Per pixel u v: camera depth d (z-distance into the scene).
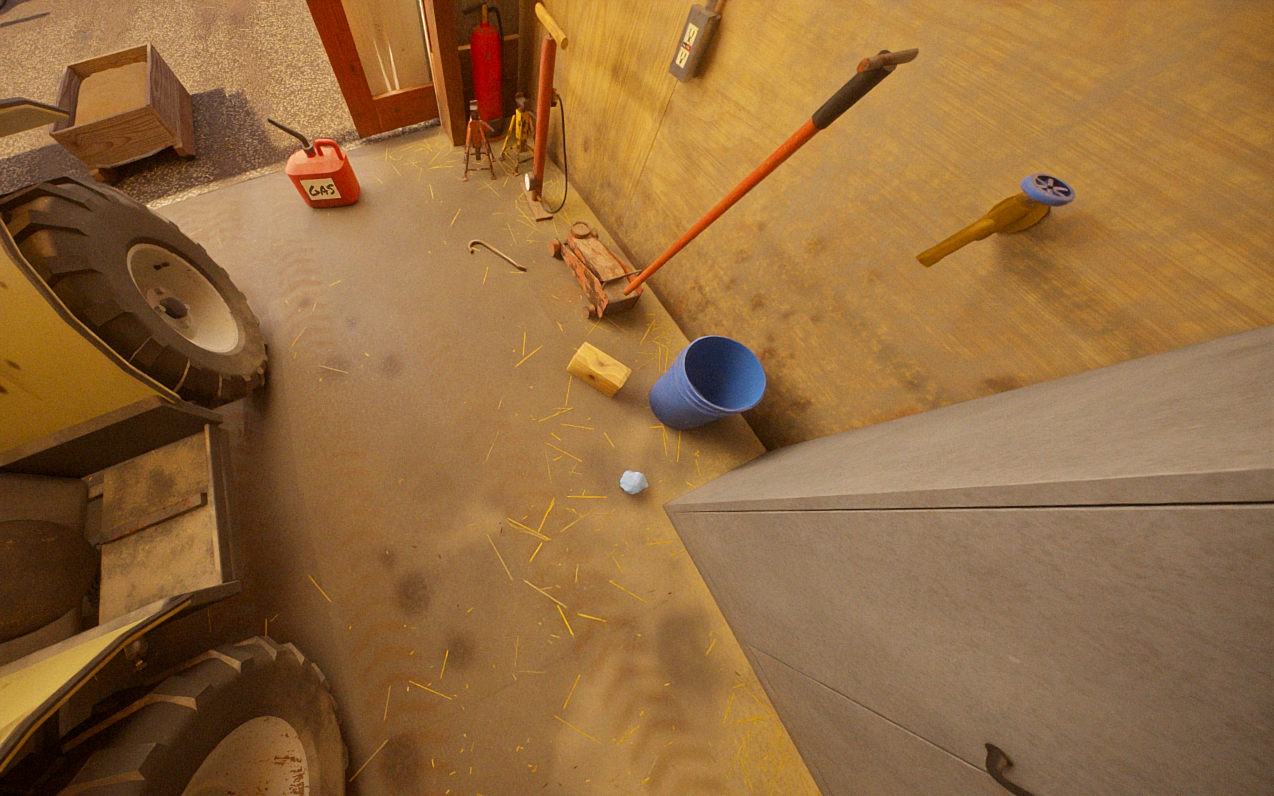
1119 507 0.211
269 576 0.867
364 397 1.060
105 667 0.788
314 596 0.848
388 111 1.481
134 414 0.596
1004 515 0.268
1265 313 0.295
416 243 1.308
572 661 0.790
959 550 0.307
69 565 0.577
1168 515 0.194
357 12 1.184
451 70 1.270
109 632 0.454
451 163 1.496
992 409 0.434
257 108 1.707
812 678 0.578
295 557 0.884
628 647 0.799
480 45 1.233
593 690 0.768
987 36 0.382
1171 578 0.200
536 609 0.834
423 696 0.767
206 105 1.736
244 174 1.496
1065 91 0.350
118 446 0.653
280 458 0.988
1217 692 0.196
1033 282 0.421
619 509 0.922
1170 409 0.247
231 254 1.307
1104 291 0.374
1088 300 0.387
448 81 1.300
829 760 0.609
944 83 0.427
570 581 0.857
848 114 0.531
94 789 0.338
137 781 0.360
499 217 1.357
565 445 0.993
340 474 0.968
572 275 1.236
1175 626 0.204
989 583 0.293
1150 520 0.201
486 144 1.336
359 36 1.244
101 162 1.404
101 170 1.429
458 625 0.822
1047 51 0.350
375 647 0.805
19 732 0.289
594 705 0.757
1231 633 0.185
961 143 0.434
